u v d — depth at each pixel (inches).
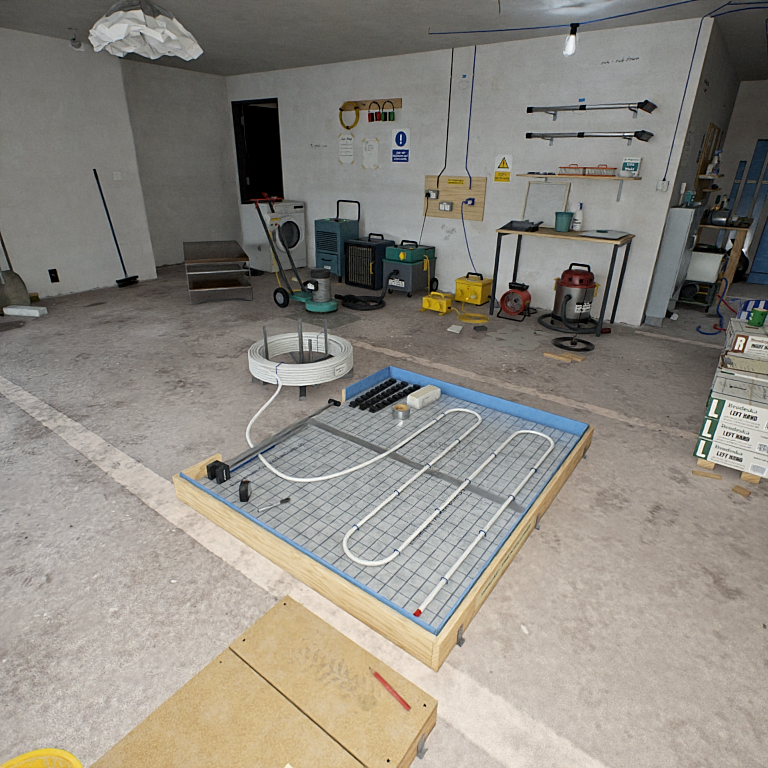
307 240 258.36
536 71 168.69
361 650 53.27
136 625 59.76
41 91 179.46
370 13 142.03
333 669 51.21
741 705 52.21
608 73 156.66
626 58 152.65
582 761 47.01
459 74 184.39
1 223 179.97
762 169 245.13
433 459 89.99
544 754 47.51
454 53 183.01
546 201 178.10
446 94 189.74
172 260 257.84
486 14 140.74
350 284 223.94
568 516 79.86
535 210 180.98
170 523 76.56
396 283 206.41
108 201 207.32
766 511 81.98
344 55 198.90
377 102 207.40
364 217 231.67
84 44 186.32
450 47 181.52
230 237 282.75
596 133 156.49
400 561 67.51
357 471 86.95
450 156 196.83
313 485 82.95
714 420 89.99
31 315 173.27
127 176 210.85
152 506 80.21
